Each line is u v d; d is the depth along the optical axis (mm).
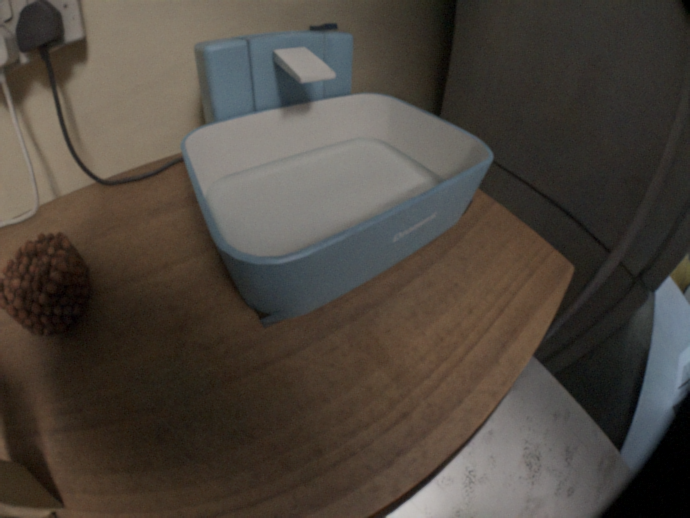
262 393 123
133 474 76
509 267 171
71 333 140
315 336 150
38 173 259
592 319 261
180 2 245
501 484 79
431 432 94
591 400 371
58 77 218
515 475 80
